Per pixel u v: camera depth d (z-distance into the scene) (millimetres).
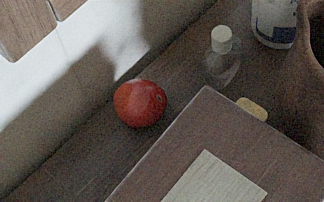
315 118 582
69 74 664
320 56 667
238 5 780
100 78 720
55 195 691
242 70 739
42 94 649
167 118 720
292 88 588
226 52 681
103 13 640
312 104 569
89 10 618
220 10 780
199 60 750
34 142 699
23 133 669
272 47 743
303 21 551
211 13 779
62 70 649
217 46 670
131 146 709
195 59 752
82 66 674
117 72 742
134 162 700
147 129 716
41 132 697
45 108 671
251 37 758
